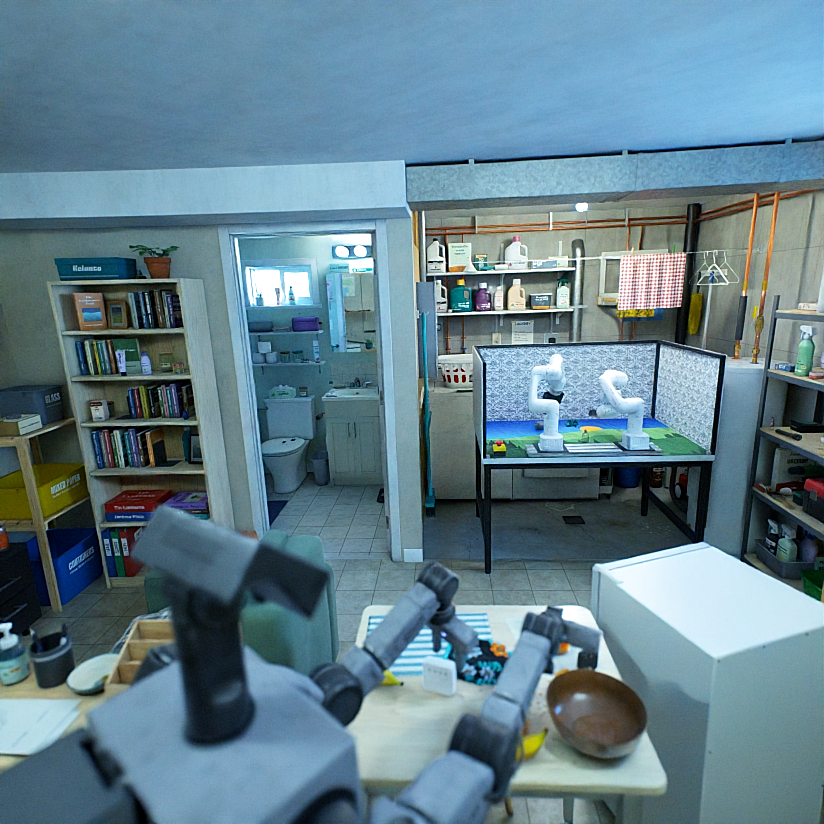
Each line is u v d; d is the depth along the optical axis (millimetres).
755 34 1361
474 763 757
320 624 2008
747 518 3196
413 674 1373
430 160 2490
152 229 2986
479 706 1267
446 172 2506
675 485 4261
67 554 3084
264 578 543
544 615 1125
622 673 1614
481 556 3439
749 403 3128
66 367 2910
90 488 3079
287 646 1639
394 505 3307
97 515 3124
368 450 4602
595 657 1362
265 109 1741
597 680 1262
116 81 1502
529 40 1320
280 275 4804
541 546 3545
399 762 1129
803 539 3208
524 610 1627
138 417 3069
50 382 3235
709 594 1529
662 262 3622
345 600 3007
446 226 4551
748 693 1348
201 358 2979
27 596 2771
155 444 3105
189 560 564
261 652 1625
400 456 3240
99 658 1360
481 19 1208
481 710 868
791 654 1372
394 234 2927
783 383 3117
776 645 1345
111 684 1246
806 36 1393
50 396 3052
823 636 1400
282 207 2542
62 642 1313
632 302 3690
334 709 985
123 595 3155
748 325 3747
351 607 2939
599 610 1684
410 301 3010
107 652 2662
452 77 1525
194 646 573
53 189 2578
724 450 3251
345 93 1619
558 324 4704
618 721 1198
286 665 1647
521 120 1944
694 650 1335
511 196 2517
